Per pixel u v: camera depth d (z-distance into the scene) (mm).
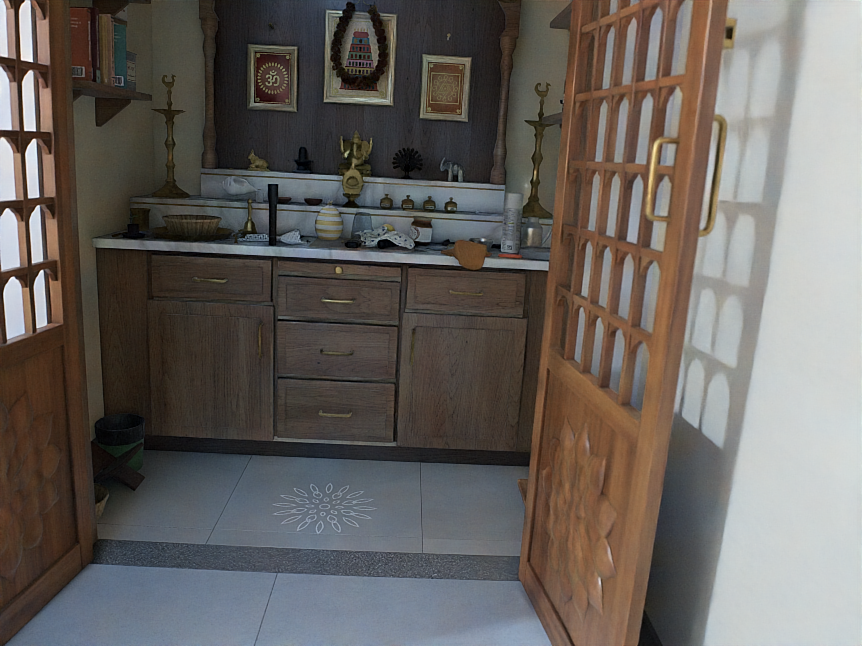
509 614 1690
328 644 1547
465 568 1874
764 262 1130
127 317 2300
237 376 2340
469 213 2623
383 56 2596
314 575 1800
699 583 1306
